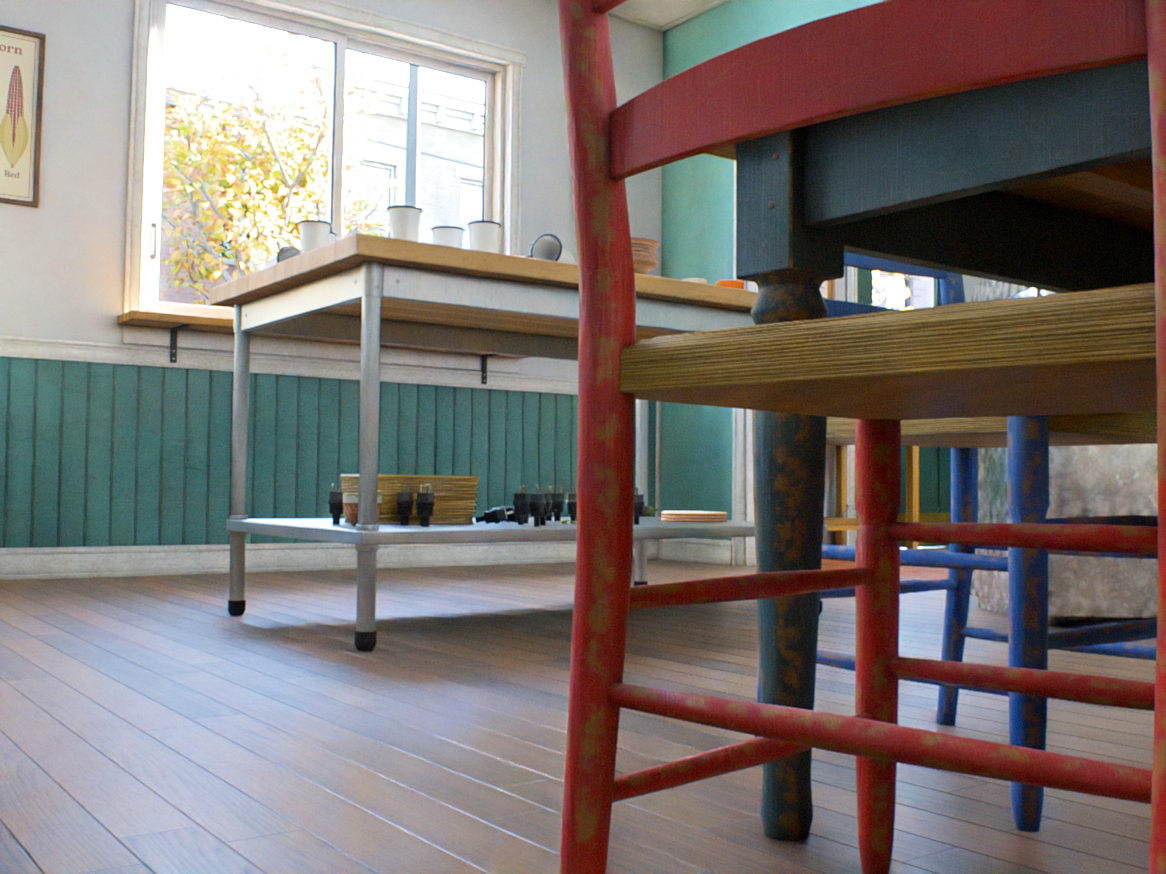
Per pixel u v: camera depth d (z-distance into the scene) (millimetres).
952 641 1735
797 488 1162
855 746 644
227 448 4524
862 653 1060
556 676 2164
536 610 3313
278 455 4644
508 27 5348
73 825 1176
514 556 5277
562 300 2785
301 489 4697
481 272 2611
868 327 662
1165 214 540
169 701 1858
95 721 1691
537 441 5370
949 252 1362
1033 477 1200
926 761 615
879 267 1709
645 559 3882
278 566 4628
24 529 4087
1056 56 571
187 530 4425
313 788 1341
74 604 3287
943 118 1031
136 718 1719
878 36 630
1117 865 1085
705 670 2254
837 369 675
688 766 855
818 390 760
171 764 1442
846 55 644
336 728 1675
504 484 5263
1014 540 974
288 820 1214
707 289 2979
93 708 1788
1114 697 910
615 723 784
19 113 4117
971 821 1233
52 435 4150
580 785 773
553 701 1911
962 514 1728
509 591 3899
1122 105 896
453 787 1356
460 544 5116
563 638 2708
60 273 4189
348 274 2577
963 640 1738
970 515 1726
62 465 4168
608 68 795
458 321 3397
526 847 1133
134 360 4322
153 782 1354
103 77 4292
